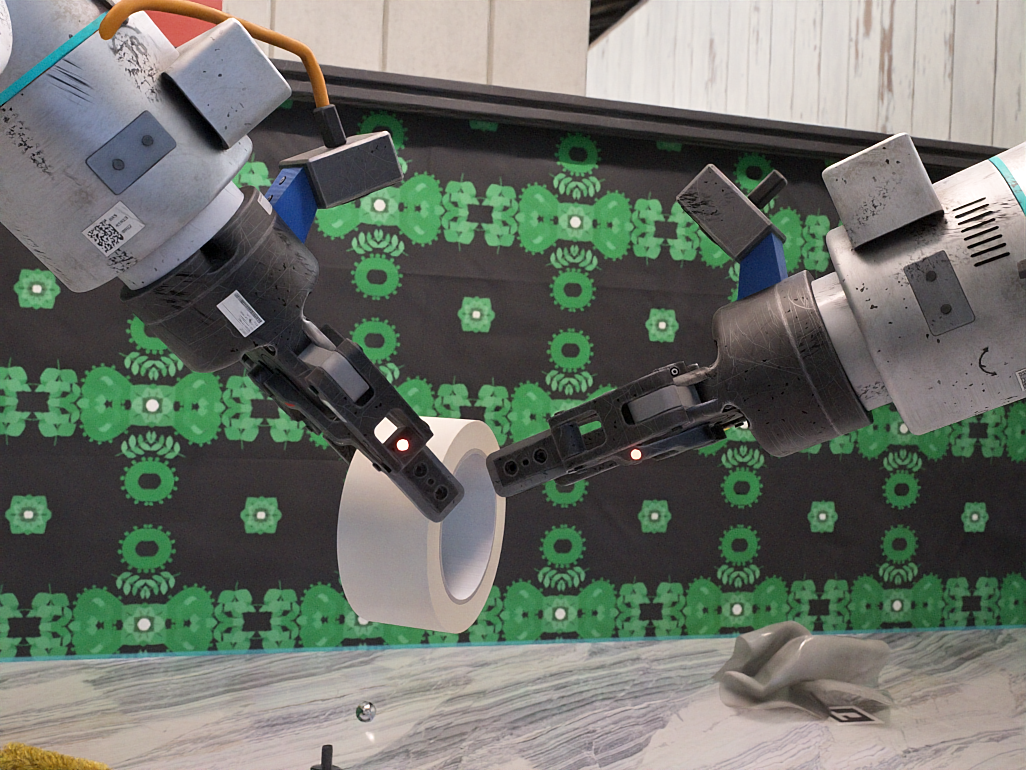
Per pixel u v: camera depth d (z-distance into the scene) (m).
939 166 1.132
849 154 1.097
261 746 0.721
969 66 2.443
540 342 1.035
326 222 0.975
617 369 1.058
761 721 0.820
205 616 0.949
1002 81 2.339
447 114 0.995
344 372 0.401
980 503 1.183
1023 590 1.202
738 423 0.521
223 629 0.953
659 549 1.073
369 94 0.955
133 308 0.413
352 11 1.237
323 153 0.432
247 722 0.770
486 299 1.019
